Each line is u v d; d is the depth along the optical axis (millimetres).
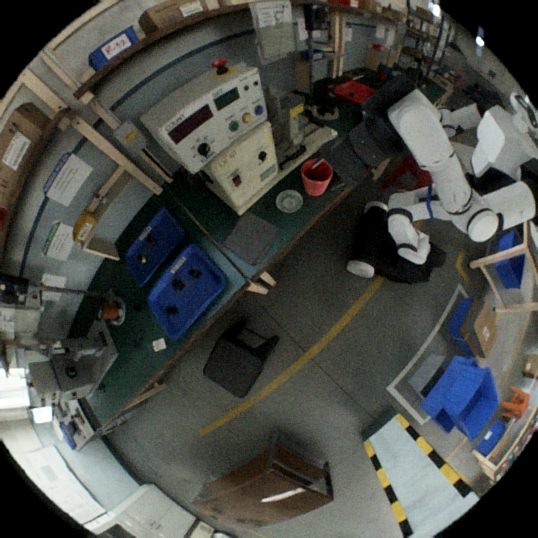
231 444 1064
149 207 712
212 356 785
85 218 484
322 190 526
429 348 948
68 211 425
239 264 564
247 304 1291
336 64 625
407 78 95
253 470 842
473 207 174
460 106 1249
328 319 1164
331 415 1002
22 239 265
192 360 1279
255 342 1224
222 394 1179
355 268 1055
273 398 1111
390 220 706
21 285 201
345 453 883
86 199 471
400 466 410
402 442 559
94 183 460
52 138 195
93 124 297
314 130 589
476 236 185
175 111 220
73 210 444
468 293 931
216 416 1144
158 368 544
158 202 705
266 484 588
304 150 511
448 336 920
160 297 596
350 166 292
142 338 581
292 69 604
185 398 1219
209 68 413
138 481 954
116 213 642
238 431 1086
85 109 230
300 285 1249
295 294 1243
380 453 606
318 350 1132
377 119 179
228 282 559
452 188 178
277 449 869
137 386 545
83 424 564
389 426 759
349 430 939
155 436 1171
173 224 652
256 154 430
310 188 516
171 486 972
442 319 964
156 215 652
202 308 526
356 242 1231
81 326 685
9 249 209
